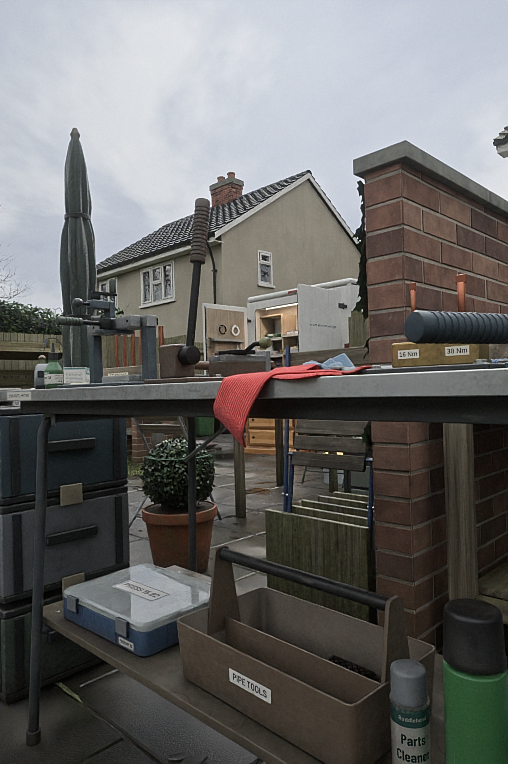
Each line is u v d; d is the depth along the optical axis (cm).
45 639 158.1
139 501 424.5
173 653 114.8
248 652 107.5
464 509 145.5
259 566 103.5
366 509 197.8
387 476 154.0
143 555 284.6
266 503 403.2
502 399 55.4
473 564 145.7
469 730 66.1
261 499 418.2
